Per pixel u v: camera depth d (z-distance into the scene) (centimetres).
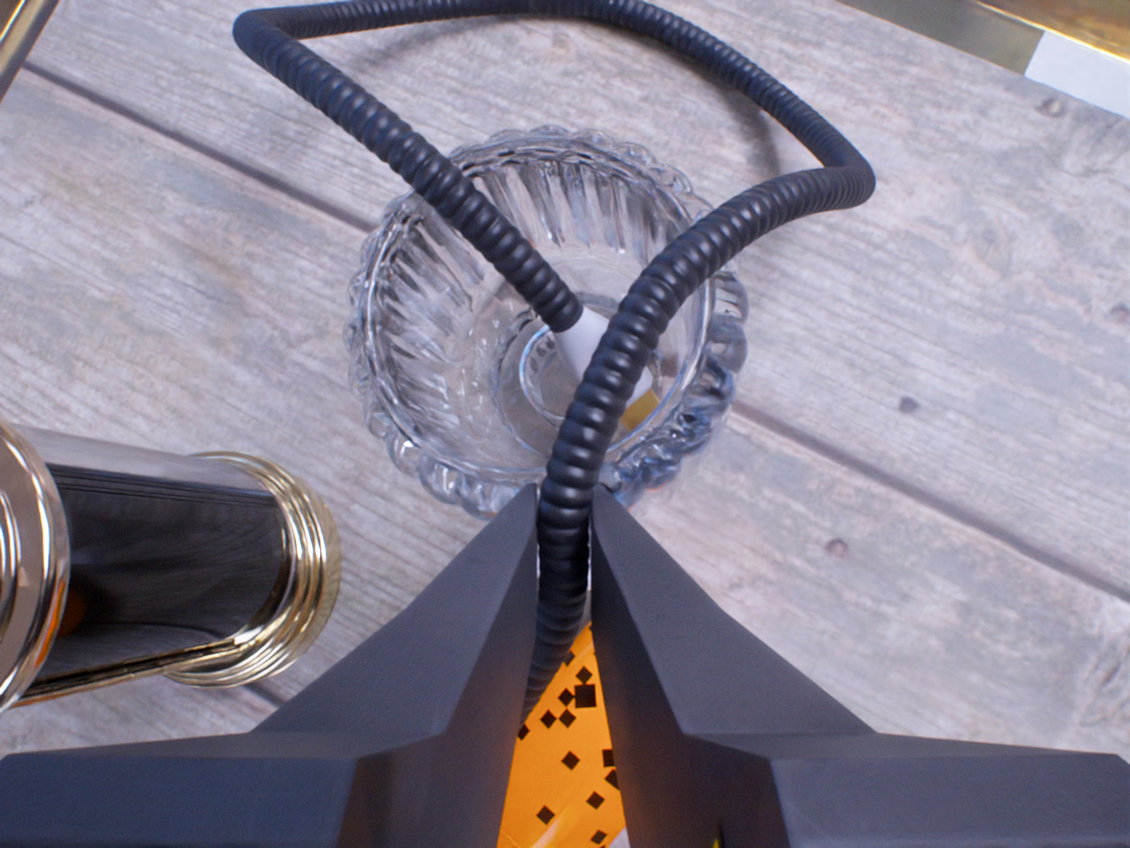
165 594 15.0
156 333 22.8
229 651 18.8
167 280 23.0
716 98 21.6
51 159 24.0
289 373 22.2
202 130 23.4
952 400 19.9
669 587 9.5
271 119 23.2
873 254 20.6
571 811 17.7
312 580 20.1
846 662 19.5
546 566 11.8
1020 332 19.9
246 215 22.9
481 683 8.5
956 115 20.7
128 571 13.9
